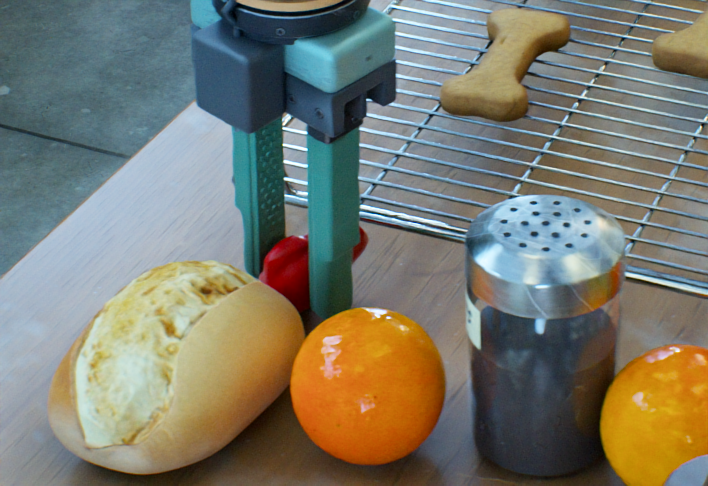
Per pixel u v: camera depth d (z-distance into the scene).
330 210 0.866
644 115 1.066
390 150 0.987
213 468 0.838
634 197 1.001
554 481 0.827
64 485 0.831
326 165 0.854
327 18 0.812
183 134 1.059
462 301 0.932
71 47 3.009
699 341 0.903
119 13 3.095
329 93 0.819
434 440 0.850
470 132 1.055
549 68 1.109
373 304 0.931
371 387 0.800
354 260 0.920
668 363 0.792
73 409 0.821
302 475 0.833
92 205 1.004
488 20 1.073
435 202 1.001
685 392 0.782
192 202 1.005
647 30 1.143
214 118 1.072
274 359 0.842
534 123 1.062
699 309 0.923
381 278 0.948
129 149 2.767
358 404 0.800
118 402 0.812
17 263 0.964
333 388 0.803
